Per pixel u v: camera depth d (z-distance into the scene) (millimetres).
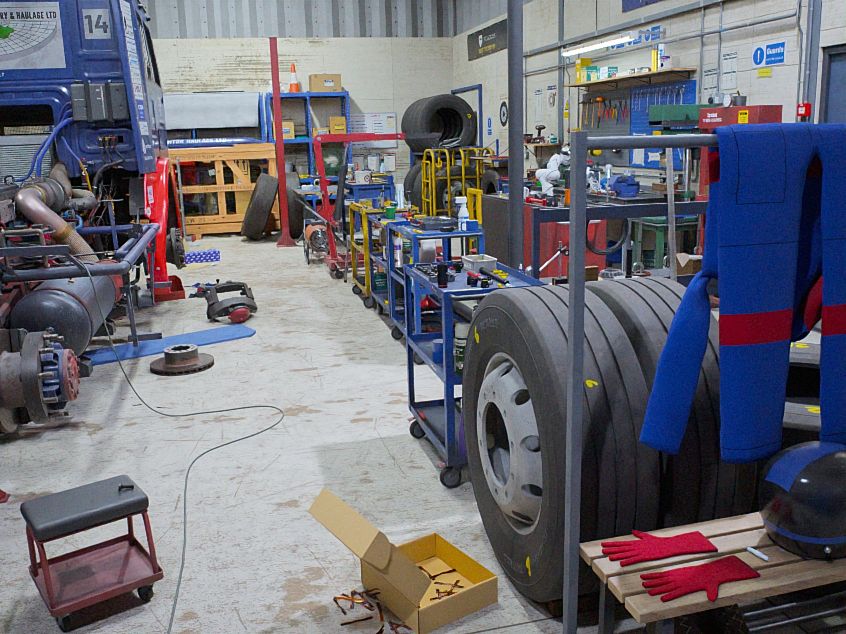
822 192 1894
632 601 1742
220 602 2552
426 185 12425
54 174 5936
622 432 2082
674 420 1930
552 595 2265
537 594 2345
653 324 2272
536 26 10090
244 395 4648
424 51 13673
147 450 3849
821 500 1808
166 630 2408
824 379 1983
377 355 5418
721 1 6282
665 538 1992
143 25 6592
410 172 13761
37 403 2984
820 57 5336
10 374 3013
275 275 8746
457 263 3719
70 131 5969
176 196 7312
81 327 3892
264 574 2715
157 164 6453
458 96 12608
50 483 3492
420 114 12509
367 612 2479
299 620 2446
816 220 1994
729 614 1977
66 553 2651
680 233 7252
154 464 3678
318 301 7275
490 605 2497
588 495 2056
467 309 6334
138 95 5898
